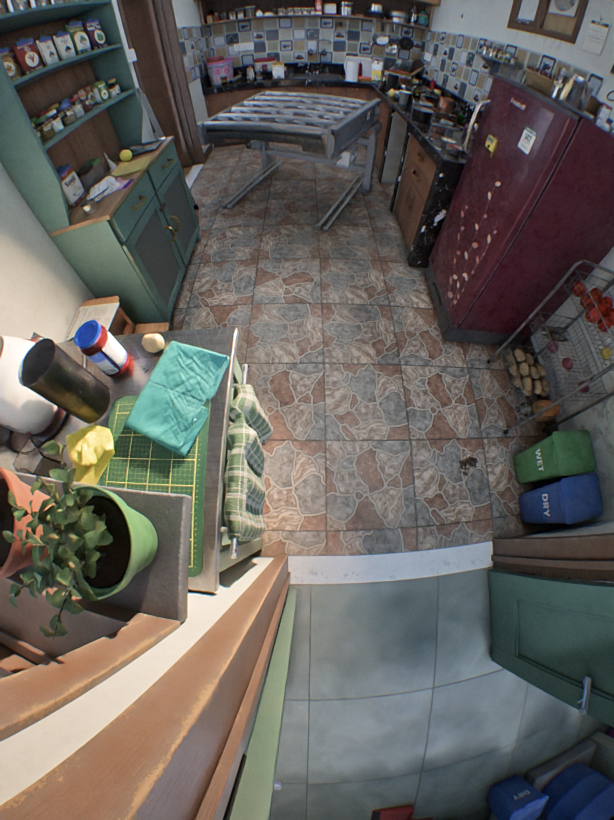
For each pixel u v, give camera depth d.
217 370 0.606
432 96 1.458
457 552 1.132
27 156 0.518
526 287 1.056
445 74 1.510
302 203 2.050
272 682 0.356
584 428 1.042
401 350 1.515
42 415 0.530
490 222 0.911
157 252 1.290
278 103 1.434
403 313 1.609
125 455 0.546
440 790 0.613
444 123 1.350
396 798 0.622
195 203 2.016
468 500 1.220
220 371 0.608
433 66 1.627
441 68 1.522
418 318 1.597
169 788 0.062
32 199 0.678
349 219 1.959
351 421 1.373
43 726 0.066
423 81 1.907
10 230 0.656
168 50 1.238
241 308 1.632
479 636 0.975
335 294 1.662
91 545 0.190
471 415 1.374
